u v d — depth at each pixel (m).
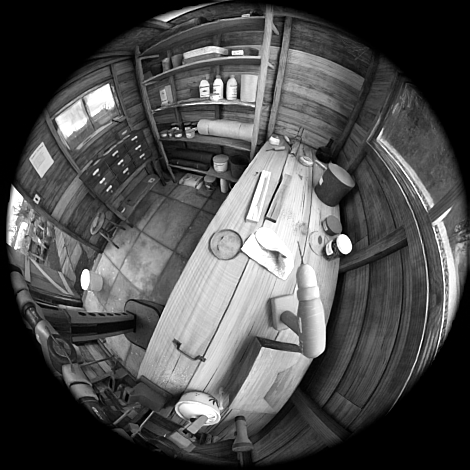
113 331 0.468
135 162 1.052
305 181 0.634
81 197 0.722
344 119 0.520
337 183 0.444
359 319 0.237
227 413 0.164
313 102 0.542
